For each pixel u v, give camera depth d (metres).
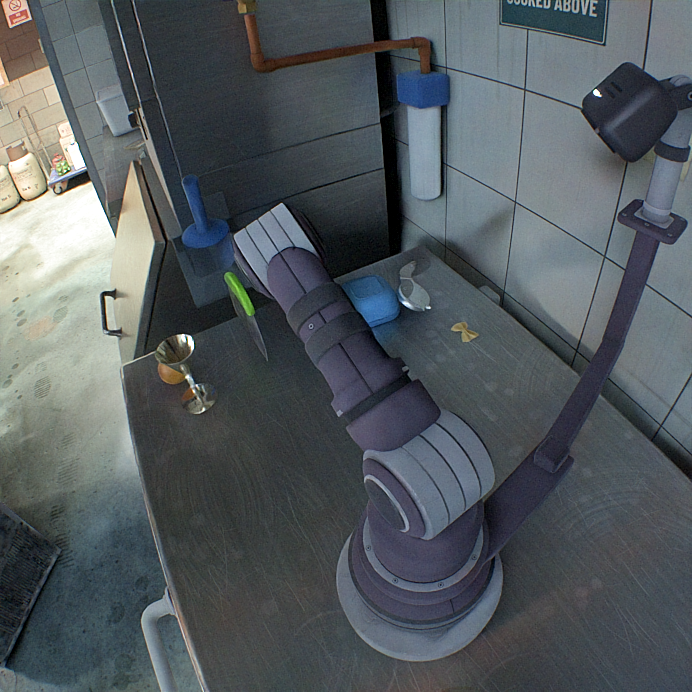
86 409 1.868
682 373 0.564
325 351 0.290
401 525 0.265
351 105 0.828
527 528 0.499
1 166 3.694
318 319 0.297
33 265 2.928
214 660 0.422
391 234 1.257
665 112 0.287
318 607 0.461
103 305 1.161
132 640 1.164
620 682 0.354
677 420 0.597
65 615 1.215
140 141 1.789
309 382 0.700
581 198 0.622
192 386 0.672
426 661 0.407
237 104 0.731
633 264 0.429
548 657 0.390
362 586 0.371
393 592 0.333
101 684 1.058
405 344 0.736
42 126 3.842
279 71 0.726
